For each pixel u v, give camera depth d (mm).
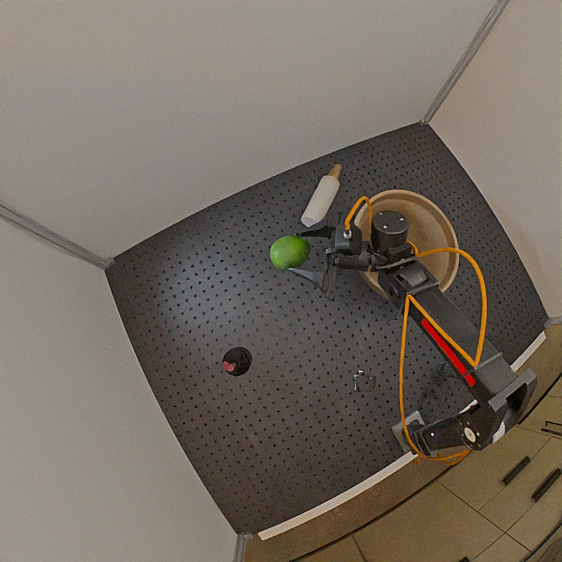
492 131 621
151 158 477
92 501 272
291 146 672
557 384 1358
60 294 458
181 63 326
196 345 671
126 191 519
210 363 662
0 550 123
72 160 373
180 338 674
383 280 447
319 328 683
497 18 398
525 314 692
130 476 379
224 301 696
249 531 559
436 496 1149
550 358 1518
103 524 261
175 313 688
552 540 502
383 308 695
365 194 764
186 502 476
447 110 728
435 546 841
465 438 314
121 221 598
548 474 776
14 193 347
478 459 1205
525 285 712
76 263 569
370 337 679
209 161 577
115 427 424
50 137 311
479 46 493
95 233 578
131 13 223
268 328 682
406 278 411
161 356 670
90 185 445
